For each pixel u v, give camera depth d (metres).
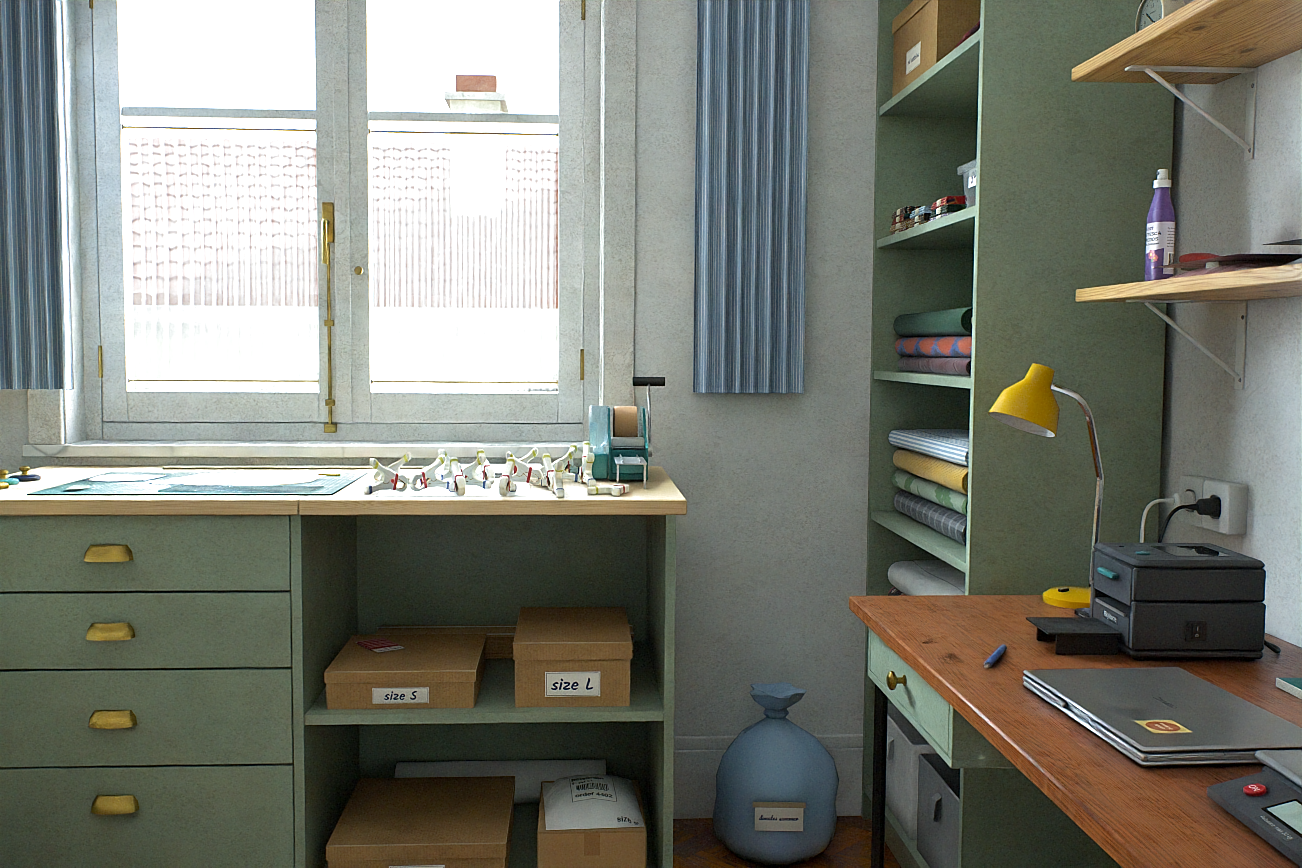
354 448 2.996
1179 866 1.059
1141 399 2.295
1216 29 1.785
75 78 3.031
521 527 2.987
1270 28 1.777
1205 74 2.074
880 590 3.090
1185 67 2.014
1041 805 2.342
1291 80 1.927
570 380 3.159
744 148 2.960
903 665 1.924
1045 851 2.349
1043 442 2.289
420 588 2.983
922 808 2.671
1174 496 2.167
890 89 2.998
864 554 3.123
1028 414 2.054
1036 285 2.267
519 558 2.992
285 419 3.123
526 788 2.920
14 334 2.870
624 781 2.702
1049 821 2.345
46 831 2.371
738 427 3.080
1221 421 2.132
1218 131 2.145
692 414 3.070
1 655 2.341
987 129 2.240
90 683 2.355
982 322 2.266
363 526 2.964
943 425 3.068
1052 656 1.785
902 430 3.000
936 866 2.571
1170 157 2.264
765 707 2.892
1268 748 1.317
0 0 2.840
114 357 3.086
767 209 2.963
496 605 2.998
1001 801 2.336
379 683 2.434
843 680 3.144
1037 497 2.297
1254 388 2.029
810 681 3.139
